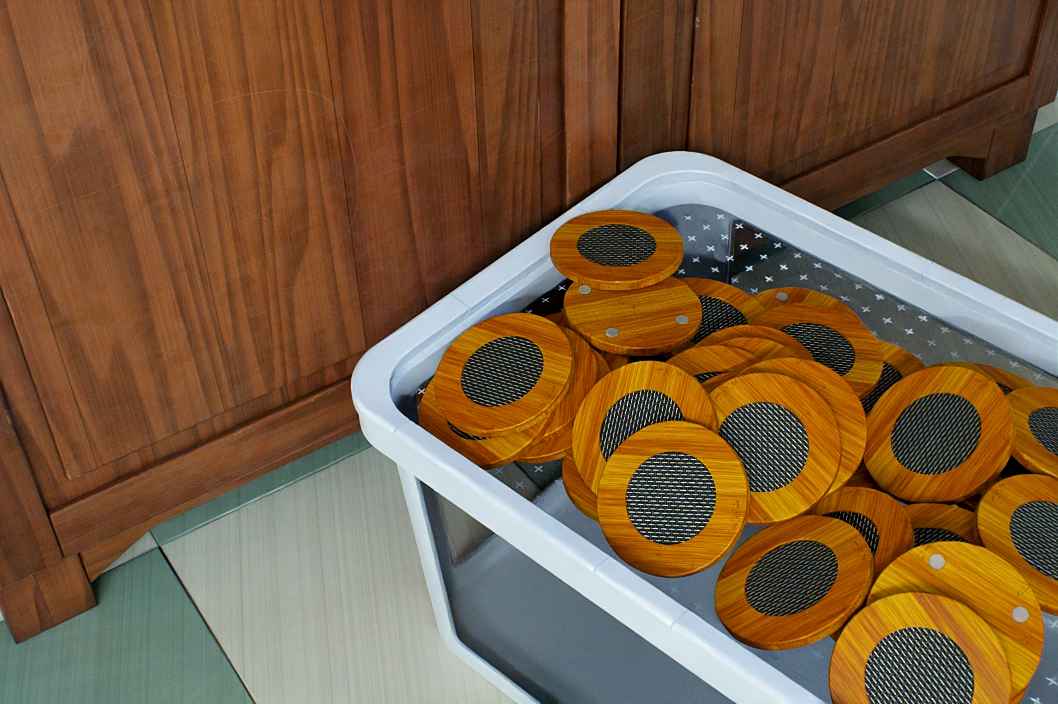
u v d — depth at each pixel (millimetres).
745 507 911
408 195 1123
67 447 1076
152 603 1217
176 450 1145
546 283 1128
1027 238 1541
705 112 1261
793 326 1060
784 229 1168
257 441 1180
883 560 879
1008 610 840
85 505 1116
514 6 1075
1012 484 905
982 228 1555
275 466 1238
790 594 883
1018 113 1537
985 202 1587
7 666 1175
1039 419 965
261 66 982
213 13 938
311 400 1189
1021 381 1020
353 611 1207
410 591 1221
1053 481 913
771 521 924
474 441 993
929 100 1439
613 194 1167
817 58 1304
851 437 943
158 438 1122
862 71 1351
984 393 952
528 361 1008
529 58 1112
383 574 1234
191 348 1089
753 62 1259
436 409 1020
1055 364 1049
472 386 1010
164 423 1117
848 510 923
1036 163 1637
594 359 1011
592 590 912
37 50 885
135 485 1133
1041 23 1471
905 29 1352
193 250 1038
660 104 1219
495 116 1127
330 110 1035
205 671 1167
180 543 1264
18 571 1115
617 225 1127
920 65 1396
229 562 1247
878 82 1375
